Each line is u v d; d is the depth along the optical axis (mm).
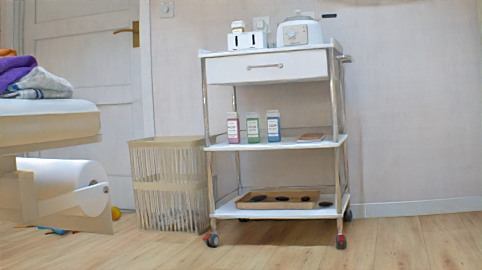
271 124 1988
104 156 2625
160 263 1648
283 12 2334
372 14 2233
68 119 749
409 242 1728
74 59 2711
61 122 730
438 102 2137
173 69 2452
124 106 2610
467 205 2060
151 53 2488
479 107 2089
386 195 2165
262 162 2313
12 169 732
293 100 2297
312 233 1989
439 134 2126
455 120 2113
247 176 2327
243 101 2354
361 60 2233
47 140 703
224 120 2371
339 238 1709
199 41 2427
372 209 2164
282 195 2130
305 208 1880
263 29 2343
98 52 2672
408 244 1705
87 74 2682
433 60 2154
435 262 1470
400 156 2162
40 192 915
